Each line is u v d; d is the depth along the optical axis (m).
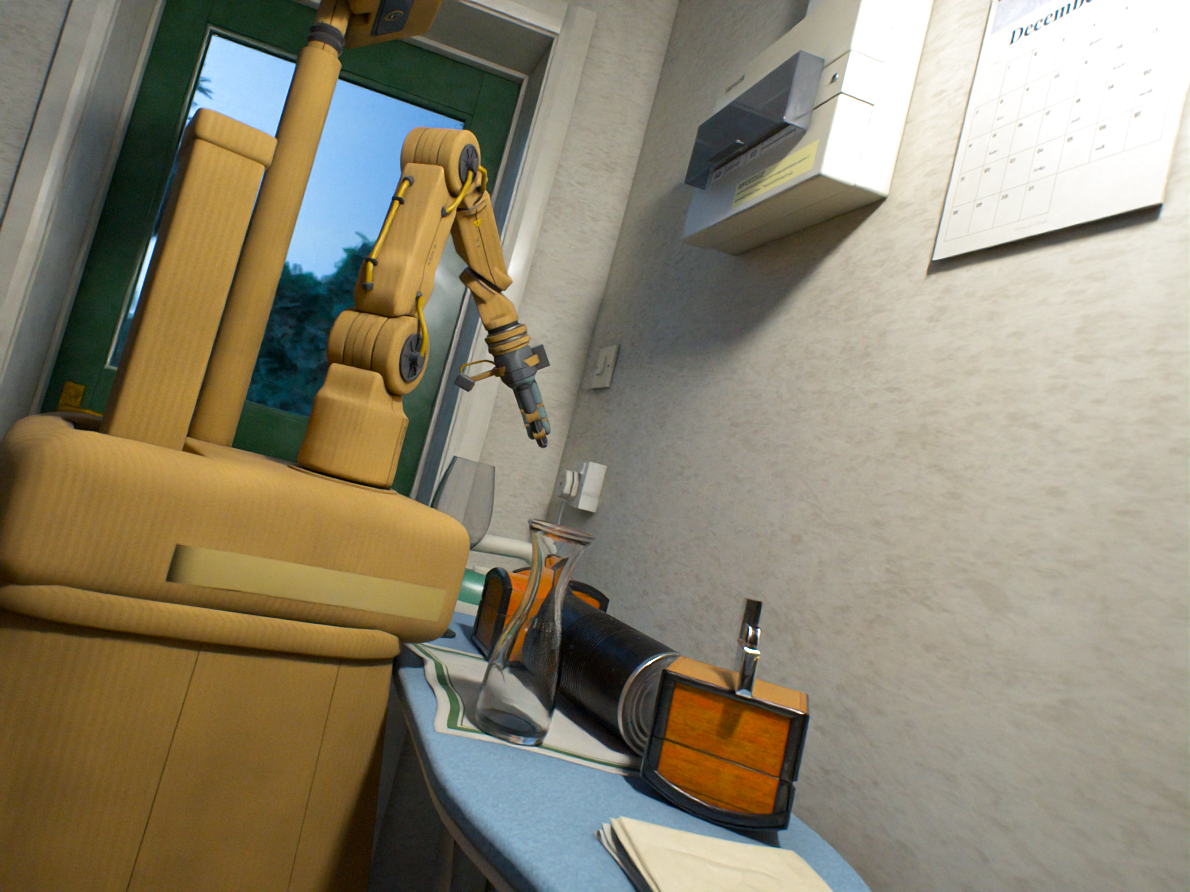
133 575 0.672
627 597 1.219
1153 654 0.495
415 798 1.630
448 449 1.649
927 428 0.726
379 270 0.851
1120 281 0.584
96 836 0.659
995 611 0.608
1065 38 0.689
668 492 1.184
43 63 1.520
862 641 0.731
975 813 0.579
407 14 1.009
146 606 0.670
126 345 0.768
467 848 0.540
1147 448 0.533
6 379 1.510
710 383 1.150
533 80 1.846
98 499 0.656
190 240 0.735
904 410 0.760
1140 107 0.600
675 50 1.716
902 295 0.807
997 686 0.589
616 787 0.646
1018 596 0.593
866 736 0.696
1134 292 0.571
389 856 1.617
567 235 1.722
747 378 1.055
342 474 0.817
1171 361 0.533
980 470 0.657
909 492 0.725
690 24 1.667
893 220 0.854
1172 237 0.556
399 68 1.890
